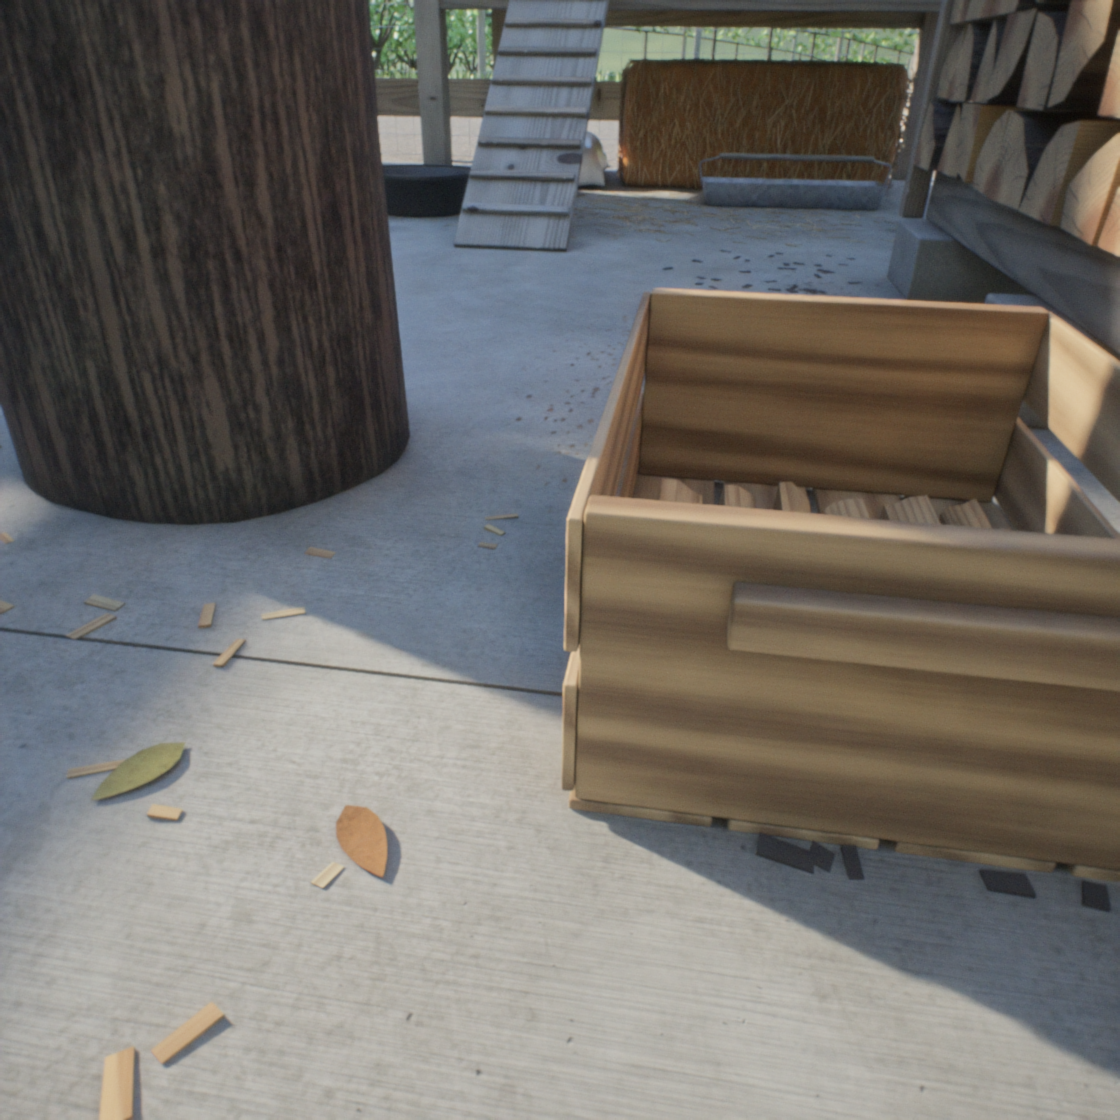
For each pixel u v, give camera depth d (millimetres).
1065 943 366
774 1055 323
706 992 344
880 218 2210
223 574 622
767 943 364
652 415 736
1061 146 881
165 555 644
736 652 364
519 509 720
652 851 406
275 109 585
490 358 1094
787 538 333
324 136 622
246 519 695
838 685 364
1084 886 390
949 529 333
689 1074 316
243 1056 319
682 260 1681
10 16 514
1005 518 718
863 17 2823
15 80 533
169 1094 307
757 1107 306
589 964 354
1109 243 761
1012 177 1015
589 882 390
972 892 388
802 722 377
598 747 404
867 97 2523
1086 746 359
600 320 1268
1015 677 329
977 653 327
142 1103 305
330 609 583
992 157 1097
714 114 2585
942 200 1426
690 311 687
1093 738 356
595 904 380
